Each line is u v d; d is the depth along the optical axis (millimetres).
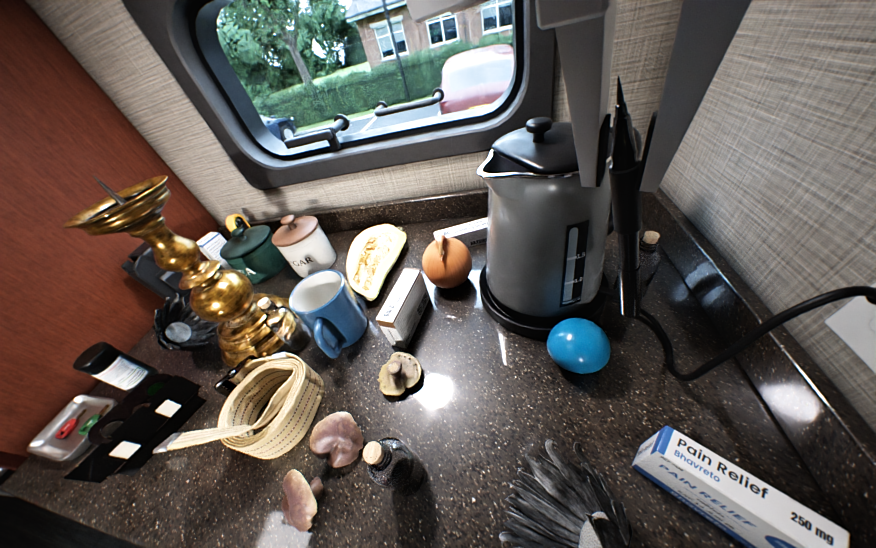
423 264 422
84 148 472
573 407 286
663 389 277
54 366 425
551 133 261
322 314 351
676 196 394
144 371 398
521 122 447
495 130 462
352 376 373
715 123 308
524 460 262
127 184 533
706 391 266
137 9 393
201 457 333
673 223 376
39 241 417
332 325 369
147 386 370
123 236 524
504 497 245
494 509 240
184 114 517
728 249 304
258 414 361
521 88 428
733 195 292
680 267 367
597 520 160
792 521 154
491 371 336
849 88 181
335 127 540
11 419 379
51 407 419
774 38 230
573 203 241
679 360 293
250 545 257
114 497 318
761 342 248
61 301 438
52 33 433
